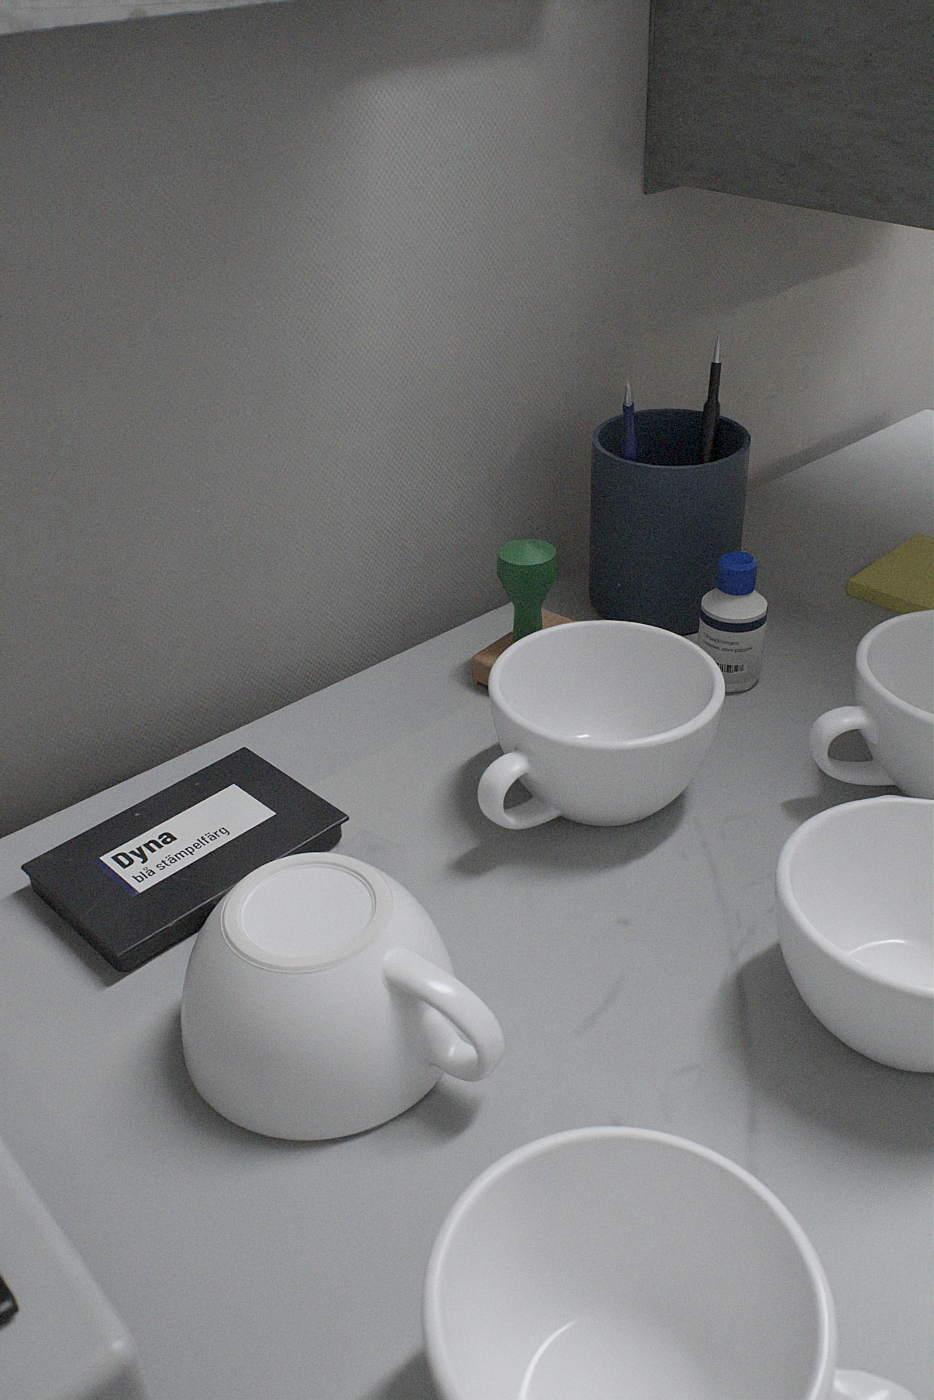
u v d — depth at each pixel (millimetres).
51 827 553
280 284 562
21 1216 312
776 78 596
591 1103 420
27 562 536
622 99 648
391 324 610
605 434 666
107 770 606
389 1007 404
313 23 523
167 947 489
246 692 643
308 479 615
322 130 545
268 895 428
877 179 576
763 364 814
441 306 625
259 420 583
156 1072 438
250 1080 403
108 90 480
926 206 563
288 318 571
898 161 565
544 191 639
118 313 518
